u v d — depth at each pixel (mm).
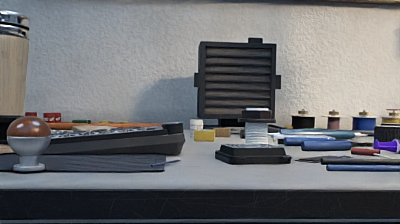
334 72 1012
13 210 277
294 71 1004
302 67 1005
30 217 278
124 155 423
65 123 861
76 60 959
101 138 421
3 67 569
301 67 1005
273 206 292
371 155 479
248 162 385
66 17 954
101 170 323
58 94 958
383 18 1018
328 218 296
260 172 339
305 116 910
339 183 299
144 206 284
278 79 841
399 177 328
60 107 959
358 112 1020
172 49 977
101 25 962
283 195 292
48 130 314
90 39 960
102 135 421
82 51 960
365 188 298
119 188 283
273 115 842
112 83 968
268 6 993
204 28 982
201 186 288
